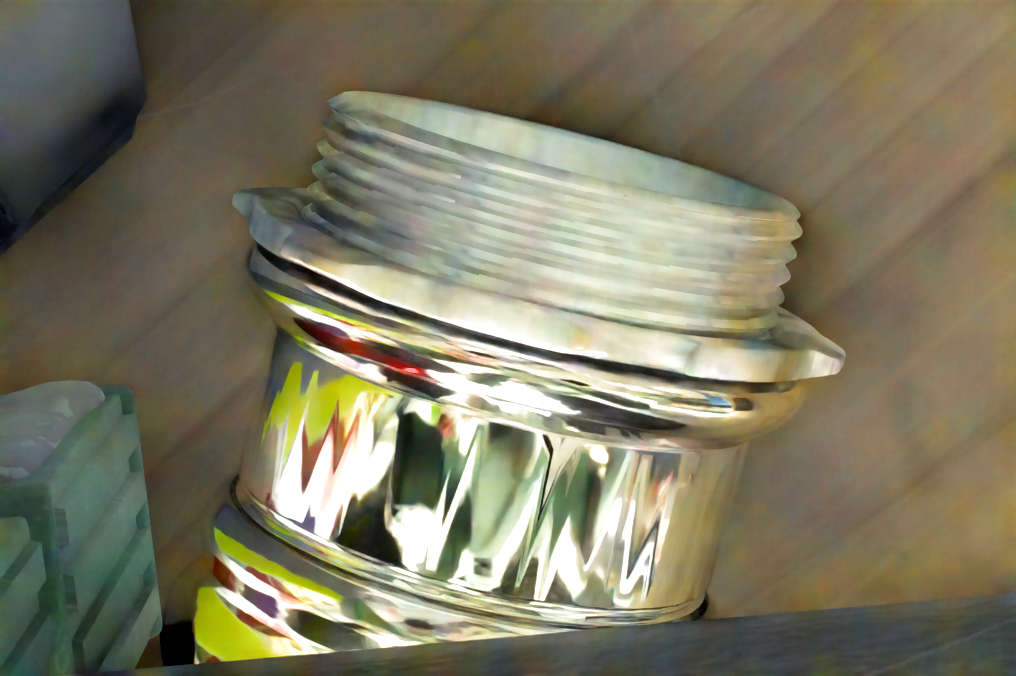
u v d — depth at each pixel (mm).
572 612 205
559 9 247
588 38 247
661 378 198
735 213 202
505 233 197
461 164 198
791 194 244
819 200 243
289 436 209
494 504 200
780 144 244
